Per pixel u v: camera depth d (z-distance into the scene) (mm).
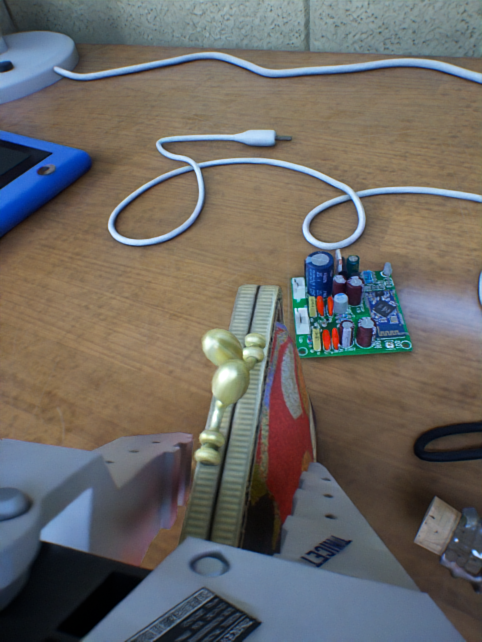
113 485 75
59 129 393
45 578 51
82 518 67
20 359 226
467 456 160
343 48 438
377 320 207
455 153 293
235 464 93
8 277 269
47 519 55
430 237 245
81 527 67
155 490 101
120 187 319
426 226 251
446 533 128
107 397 204
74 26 551
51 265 271
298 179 297
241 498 89
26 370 221
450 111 328
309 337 205
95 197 314
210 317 228
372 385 191
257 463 102
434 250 238
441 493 159
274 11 441
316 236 258
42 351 227
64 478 59
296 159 313
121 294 247
